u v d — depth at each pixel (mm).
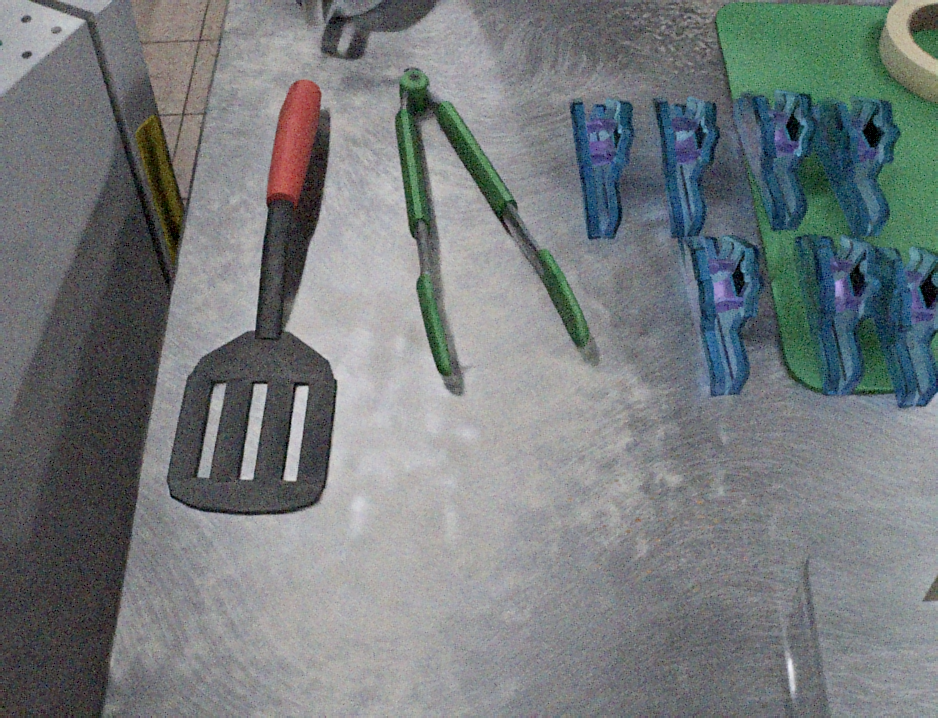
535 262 690
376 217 735
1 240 959
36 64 910
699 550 592
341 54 831
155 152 1110
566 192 742
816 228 711
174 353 679
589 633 568
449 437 638
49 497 1172
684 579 583
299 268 713
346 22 852
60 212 1013
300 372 664
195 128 2108
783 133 721
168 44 2257
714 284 663
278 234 697
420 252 692
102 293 1117
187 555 602
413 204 710
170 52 2241
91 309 1111
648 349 668
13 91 900
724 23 831
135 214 1112
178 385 666
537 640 567
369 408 651
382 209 739
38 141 950
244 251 723
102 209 1064
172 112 2137
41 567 1208
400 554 598
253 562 598
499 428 640
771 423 635
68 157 992
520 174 753
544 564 591
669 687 549
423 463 629
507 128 779
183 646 572
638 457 626
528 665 560
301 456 631
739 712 540
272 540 605
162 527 612
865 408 638
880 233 707
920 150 749
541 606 578
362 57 828
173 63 2221
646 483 616
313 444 635
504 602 580
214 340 684
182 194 2010
